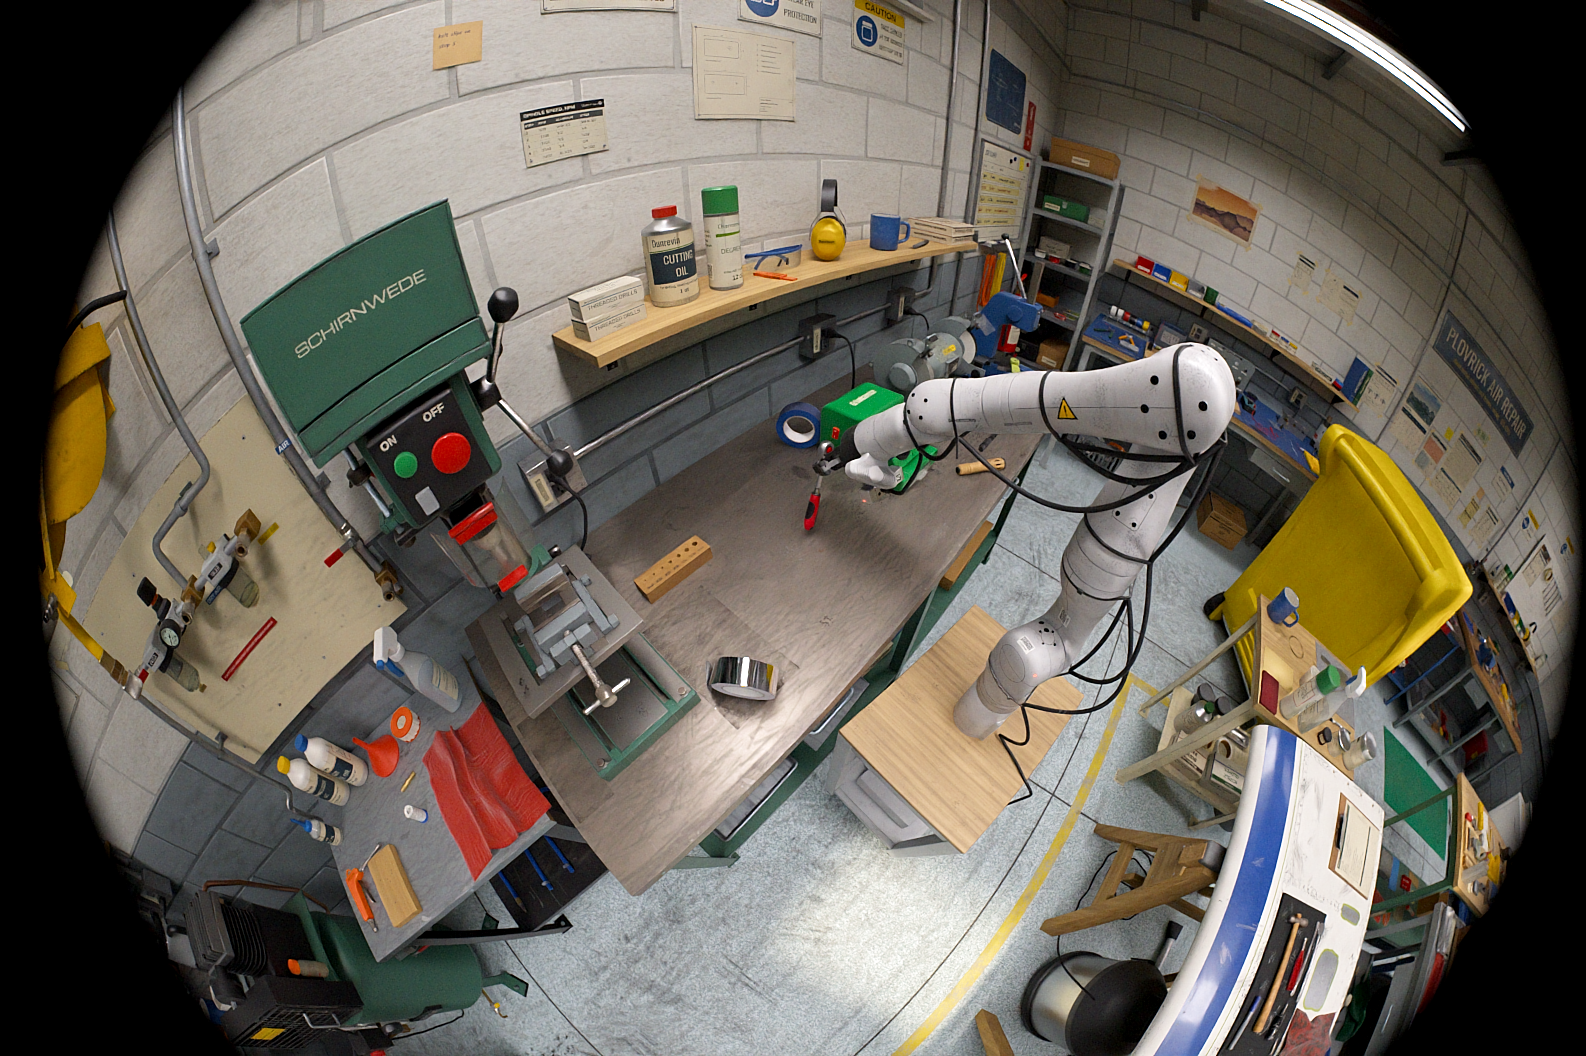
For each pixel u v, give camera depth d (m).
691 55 0.448
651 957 0.910
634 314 0.614
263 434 0.261
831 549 0.896
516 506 0.744
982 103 1.037
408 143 0.249
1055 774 1.332
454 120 0.278
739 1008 0.814
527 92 0.326
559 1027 0.649
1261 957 0.248
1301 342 1.271
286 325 0.113
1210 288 1.485
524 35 0.246
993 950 0.921
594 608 0.537
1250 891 0.374
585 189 0.514
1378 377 0.898
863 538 0.917
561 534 0.869
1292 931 0.241
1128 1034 0.386
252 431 0.242
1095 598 0.422
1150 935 0.819
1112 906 0.731
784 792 1.188
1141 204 1.578
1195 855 0.564
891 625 0.778
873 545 0.904
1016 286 2.055
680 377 0.917
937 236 1.136
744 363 1.020
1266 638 0.799
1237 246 1.294
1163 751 1.070
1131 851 0.891
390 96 0.174
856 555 0.886
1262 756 0.585
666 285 0.636
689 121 0.552
